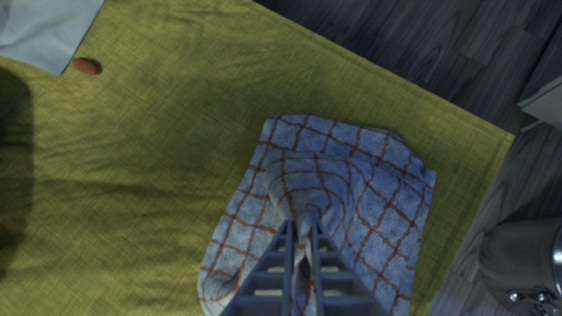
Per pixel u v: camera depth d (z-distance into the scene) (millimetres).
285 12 1279
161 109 312
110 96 319
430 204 271
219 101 311
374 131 270
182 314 255
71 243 277
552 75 879
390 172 247
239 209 263
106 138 306
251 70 320
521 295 753
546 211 997
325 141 261
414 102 300
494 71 1152
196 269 265
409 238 234
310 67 317
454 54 1181
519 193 1018
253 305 112
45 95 324
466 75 1153
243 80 317
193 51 330
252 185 270
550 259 684
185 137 301
